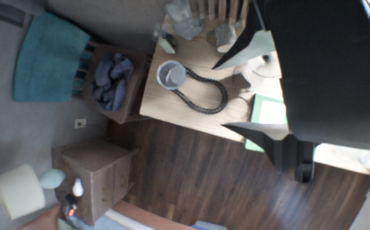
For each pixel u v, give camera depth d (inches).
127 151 44.36
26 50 16.63
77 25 27.89
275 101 14.92
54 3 16.81
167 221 41.99
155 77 18.71
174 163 49.03
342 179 37.28
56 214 29.97
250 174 44.50
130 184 50.19
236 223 46.33
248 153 44.27
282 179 42.45
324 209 39.14
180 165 48.68
